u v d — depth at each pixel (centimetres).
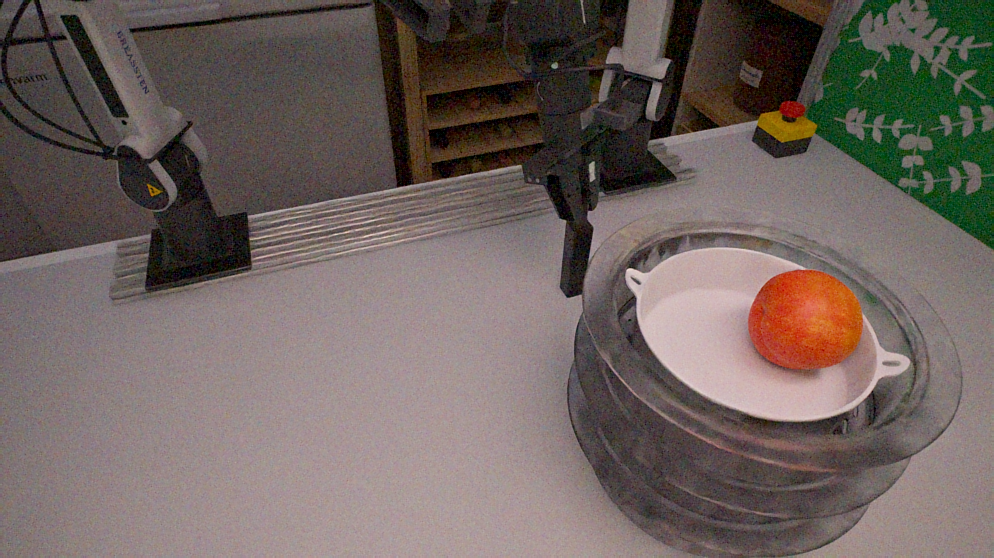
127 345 70.4
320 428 62.1
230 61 141.2
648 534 54.0
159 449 60.1
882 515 55.5
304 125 157.8
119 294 74.4
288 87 149.9
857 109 100.4
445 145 194.6
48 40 57.7
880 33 93.5
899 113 93.5
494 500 56.4
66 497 56.3
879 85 95.7
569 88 58.6
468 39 221.9
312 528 54.2
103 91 62.2
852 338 44.2
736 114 181.8
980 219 85.6
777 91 173.5
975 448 60.9
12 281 78.4
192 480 57.6
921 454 60.3
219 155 155.1
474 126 210.3
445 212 89.3
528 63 60.5
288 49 144.0
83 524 54.3
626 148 90.7
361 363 68.6
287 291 77.4
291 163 163.5
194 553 52.5
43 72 129.5
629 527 54.5
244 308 75.1
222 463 59.0
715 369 49.7
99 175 147.8
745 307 55.2
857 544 53.5
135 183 67.6
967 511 55.9
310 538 53.5
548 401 64.8
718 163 101.7
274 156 160.5
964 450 60.7
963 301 77.0
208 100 145.2
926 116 89.6
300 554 52.5
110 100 62.8
